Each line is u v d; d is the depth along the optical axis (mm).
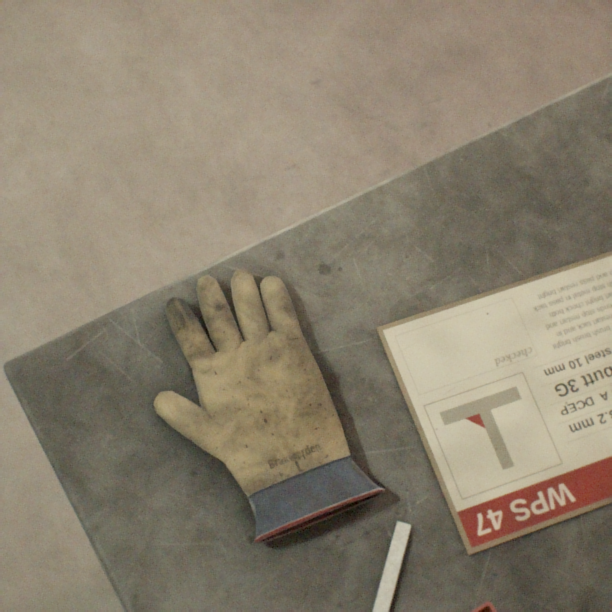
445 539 1182
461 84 2232
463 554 1178
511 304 1264
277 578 1159
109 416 1201
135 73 2198
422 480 1199
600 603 1170
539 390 1235
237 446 1177
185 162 2146
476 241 1287
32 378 1209
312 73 2220
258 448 1175
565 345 1252
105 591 1895
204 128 2170
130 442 1194
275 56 2227
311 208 2131
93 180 2123
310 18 2258
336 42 2245
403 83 2225
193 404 1193
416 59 2243
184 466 1189
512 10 2292
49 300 2046
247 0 2263
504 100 2227
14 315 2034
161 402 1190
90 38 2216
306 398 1195
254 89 2202
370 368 1234
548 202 1308
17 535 1914
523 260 1284
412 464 1204
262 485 1167
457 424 1218
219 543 1167
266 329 1222
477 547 1178
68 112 2164
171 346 1229
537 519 1191
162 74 2201
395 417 1219
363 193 1298
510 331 1254
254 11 2256
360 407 1220
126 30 2226
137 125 2164
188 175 2138
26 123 2152
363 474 1181
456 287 1269
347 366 1233
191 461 1191
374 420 1217
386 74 2229
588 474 1209
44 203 2104
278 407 1189
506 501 1195
